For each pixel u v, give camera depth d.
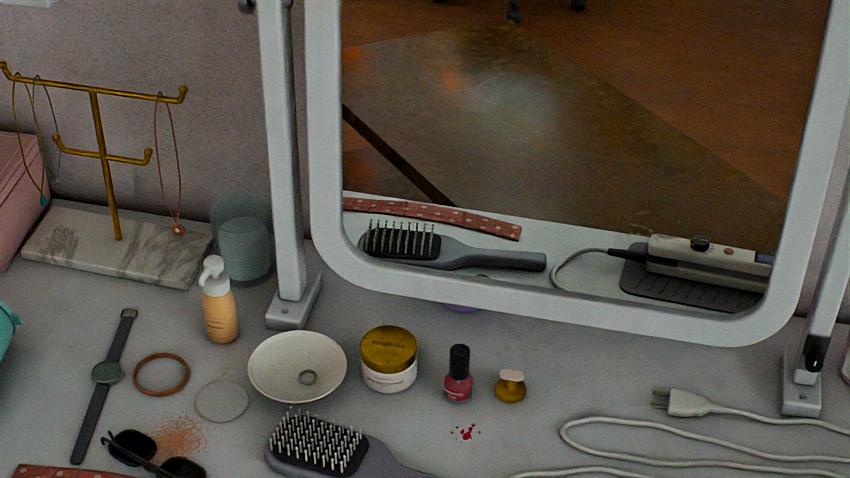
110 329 1.402
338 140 1.243
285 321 1.392
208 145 1.498
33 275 1.472
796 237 1.184
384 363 1.304
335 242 1.317
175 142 1.403
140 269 1.463
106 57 1.447
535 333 1.408
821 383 1.348
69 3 1.408
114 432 1.282
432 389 1.340
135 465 1.243
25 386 1.329
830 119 1.103
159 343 1.387
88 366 1.356
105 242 1.500
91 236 1.508
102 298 1.443
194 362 1.365
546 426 1.300
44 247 1.491
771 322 1.249
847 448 1.274
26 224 1.514
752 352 1.387
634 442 1.283
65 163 1.572
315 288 1.434
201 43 1.403
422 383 1.346
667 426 1.292
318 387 1.333
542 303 1.302
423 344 1.393
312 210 1.299
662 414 1.313
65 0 1.406
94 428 1.283
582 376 1.357
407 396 1.331
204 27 1.388
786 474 1.248
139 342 1.387
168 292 1.453
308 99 1.221
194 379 1.345
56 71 1.478
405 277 1.323
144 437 1.273
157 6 1.383
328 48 1.182
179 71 1.436
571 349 1.389
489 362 1.372
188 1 1.370
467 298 1.321
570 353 1.384
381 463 1.238
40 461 1.248
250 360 1.339
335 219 1.299
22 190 1.491
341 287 1.464
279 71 1.209
